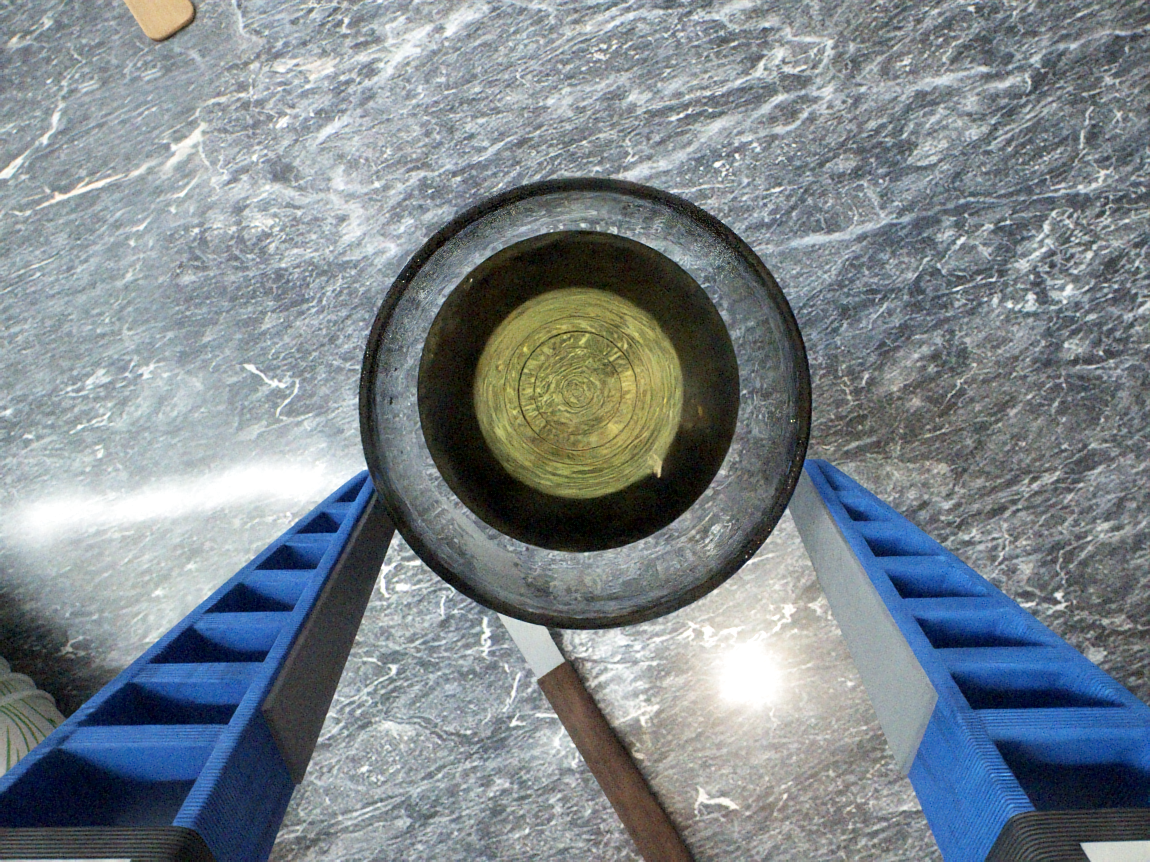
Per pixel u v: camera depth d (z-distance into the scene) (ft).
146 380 1.146
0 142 1.215
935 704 0.242
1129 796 0.235
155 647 0.268
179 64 1.210
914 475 1.051
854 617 0.309
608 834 1.020
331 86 1.186
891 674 0.271
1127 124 1.092
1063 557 1.024
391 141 1.167
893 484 1.052
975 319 1.072
